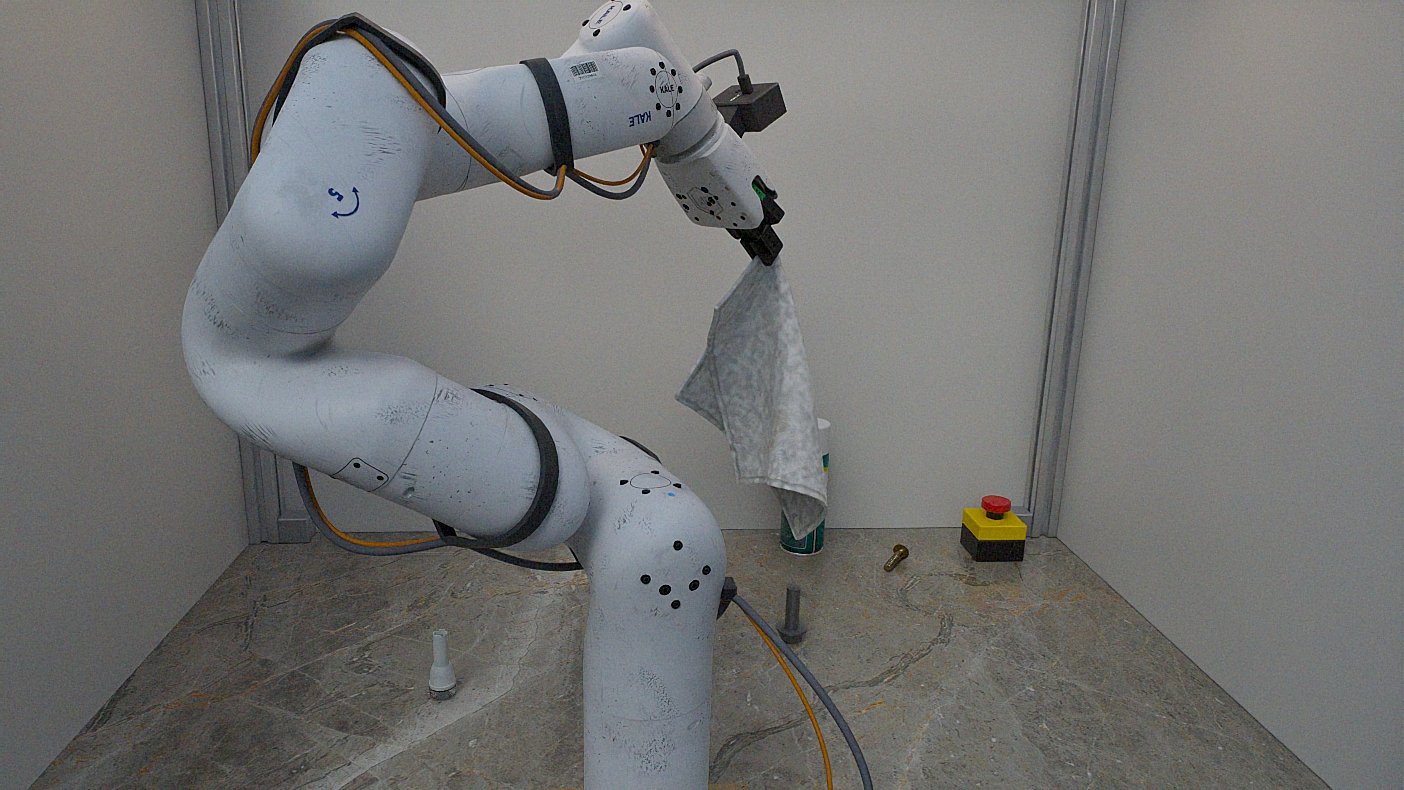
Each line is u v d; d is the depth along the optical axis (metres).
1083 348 1.372
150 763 0.884
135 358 1.031
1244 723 0.992
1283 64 0.962
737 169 0.930
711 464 1.420
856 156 1.323
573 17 1.247
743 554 1.363
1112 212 1.293
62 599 0.896
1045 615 1.210
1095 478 1.336
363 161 0.539
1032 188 1.354
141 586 1.046
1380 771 0.836
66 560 0.903
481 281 1.324
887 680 1.054
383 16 1.229
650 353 1.369
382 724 0.951
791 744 0.937
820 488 1.055
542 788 0.865
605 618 0.661
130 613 1.022
